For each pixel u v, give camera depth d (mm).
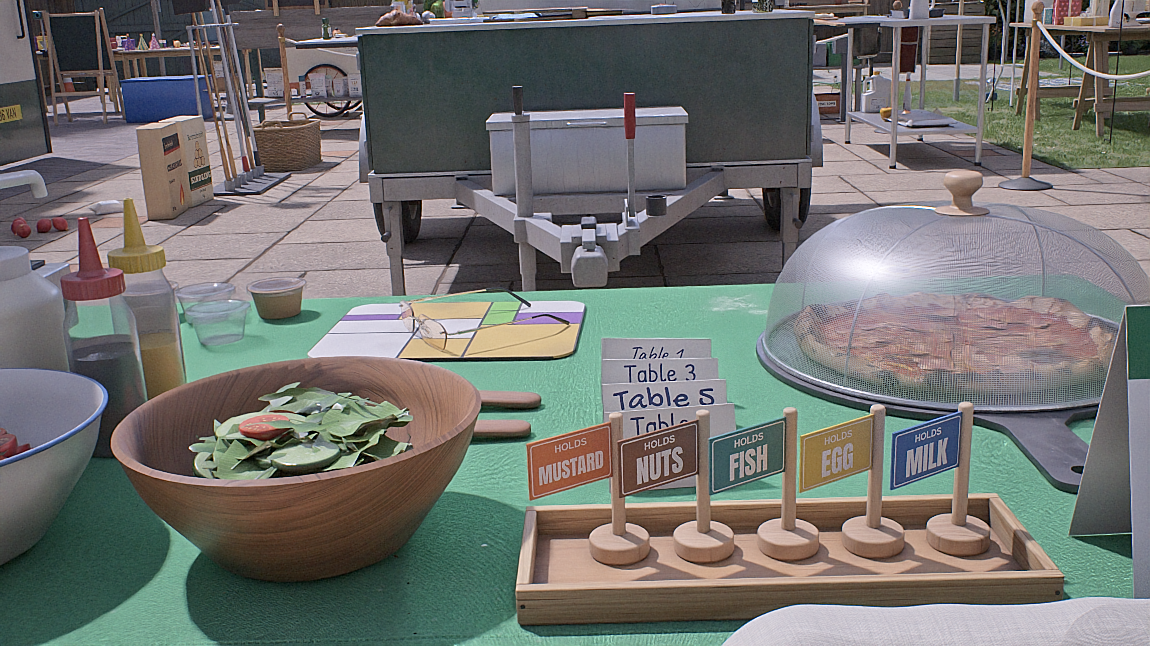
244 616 630
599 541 664
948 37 15932
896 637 448
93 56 11971
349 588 656
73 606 648
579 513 696
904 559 654
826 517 695
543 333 1132
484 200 3643
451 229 5600
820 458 630
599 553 661
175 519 624
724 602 602
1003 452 811
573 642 592
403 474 623
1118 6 7636
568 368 1034
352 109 12522
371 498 617
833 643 439
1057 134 8085
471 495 774
